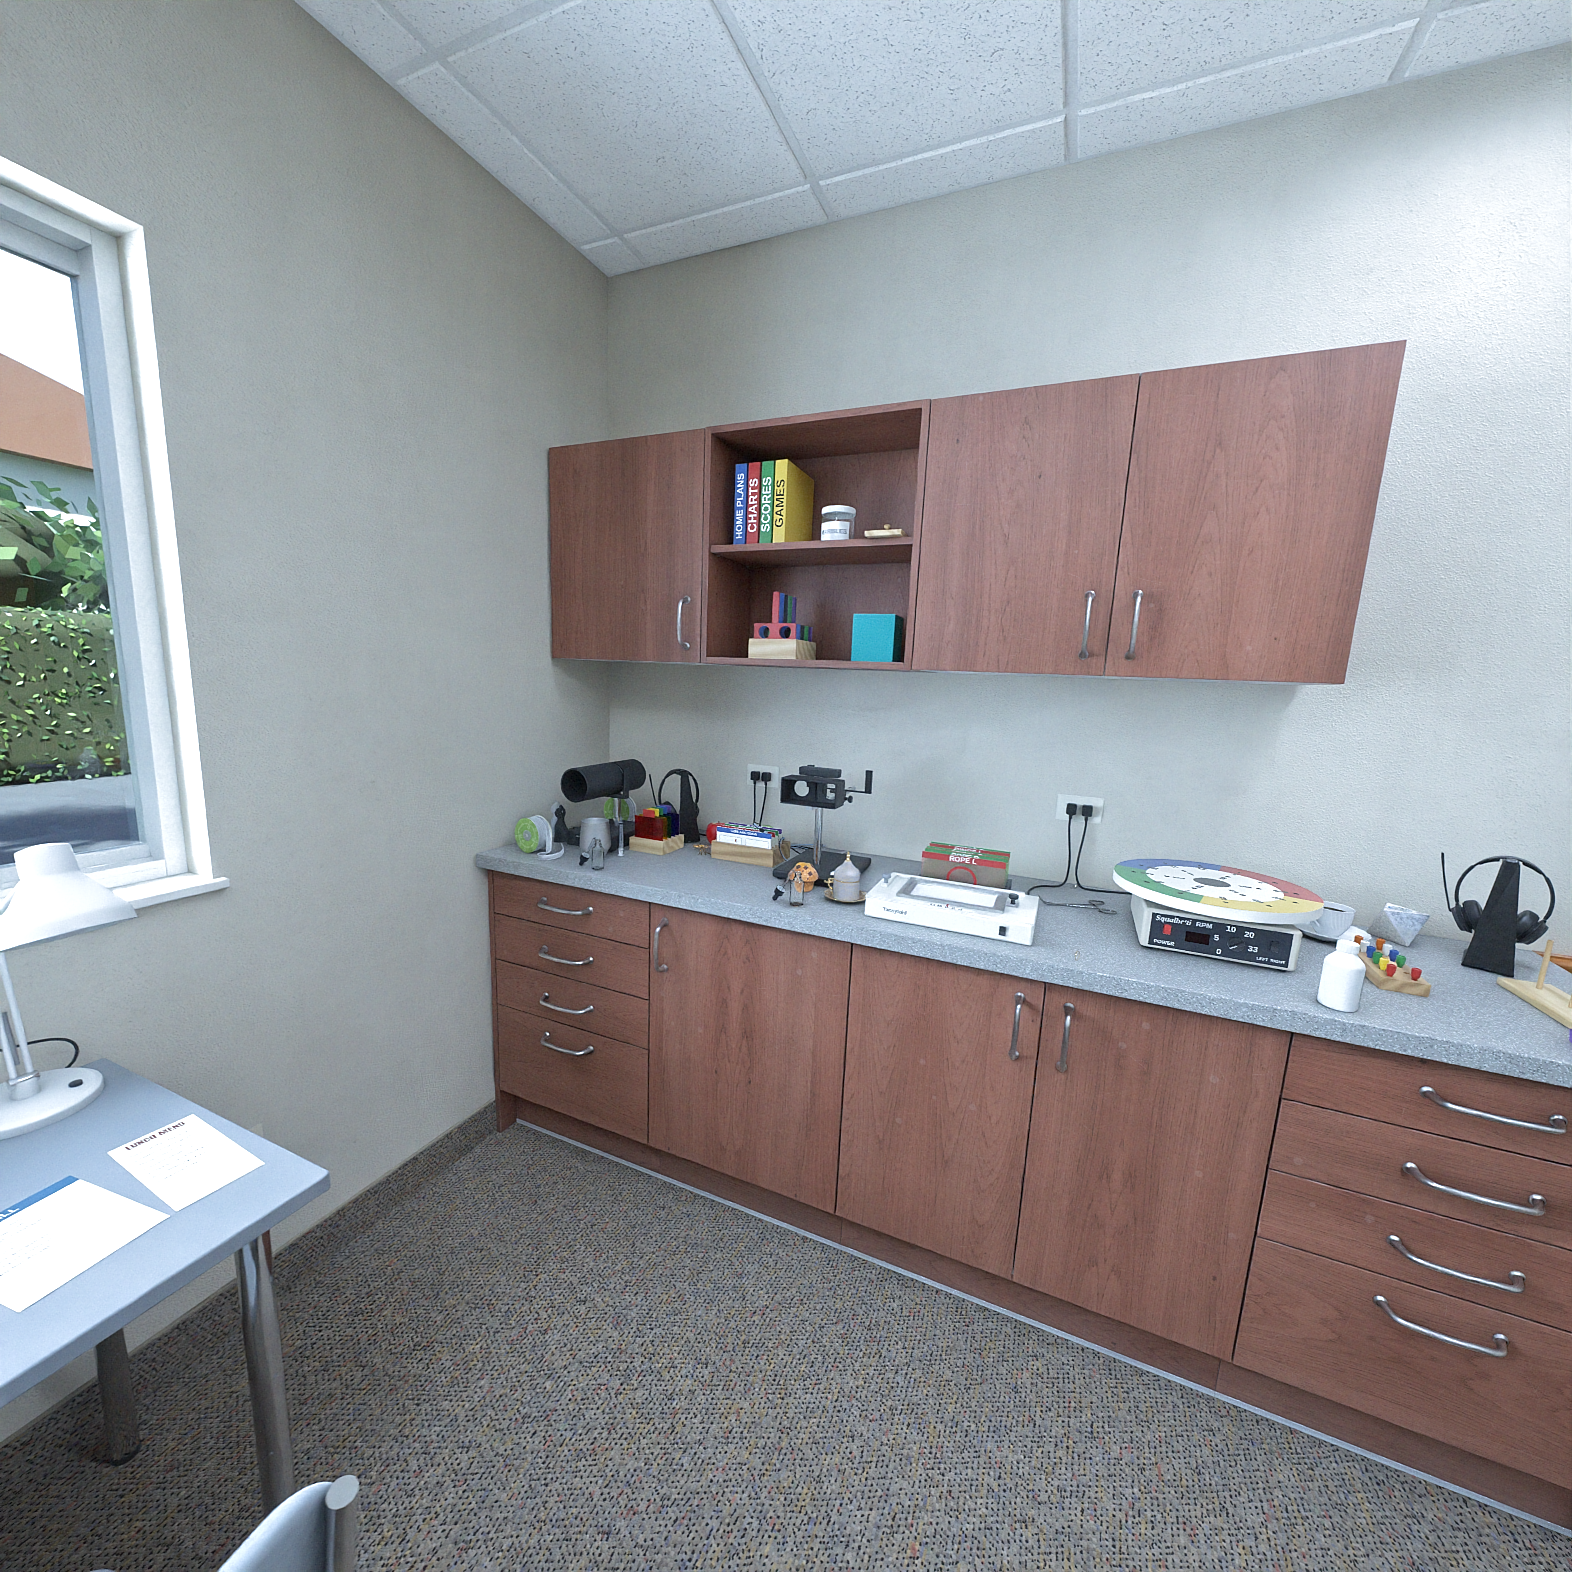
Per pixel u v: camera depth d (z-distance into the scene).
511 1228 1.738
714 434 1.786
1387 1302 1.187
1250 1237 1.264
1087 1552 1.132
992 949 1.363
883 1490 1.207
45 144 1.023
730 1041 1.687
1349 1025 1.121
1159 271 1.584
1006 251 1.706
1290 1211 1.231
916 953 1.413
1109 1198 1.360
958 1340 1.489
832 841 2.126
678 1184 1.905
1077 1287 1.413
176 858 1.341
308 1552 0.516
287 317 1.346
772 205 1.799
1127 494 1.416
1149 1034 1.287
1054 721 1.813
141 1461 1.206
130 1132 1.000
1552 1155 1.069
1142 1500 1.208
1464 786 1.490
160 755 1.300
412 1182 1.827
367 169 1.456
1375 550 1.496
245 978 1.403
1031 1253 1.443
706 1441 1.273
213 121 1.206
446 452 1.703
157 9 1.123
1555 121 1.300
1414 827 1.536
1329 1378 1.243
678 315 2.091
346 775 1.554
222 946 1.357
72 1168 0.926
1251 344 1.534
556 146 1.626
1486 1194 1.110
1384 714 1.529
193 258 1.200
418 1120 1.839
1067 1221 1.402
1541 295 1.340
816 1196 1.647
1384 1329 1.196
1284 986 1.244
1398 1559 1.139
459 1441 1.257
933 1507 1.185
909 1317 1.538
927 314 1.801
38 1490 1.158
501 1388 1.352
